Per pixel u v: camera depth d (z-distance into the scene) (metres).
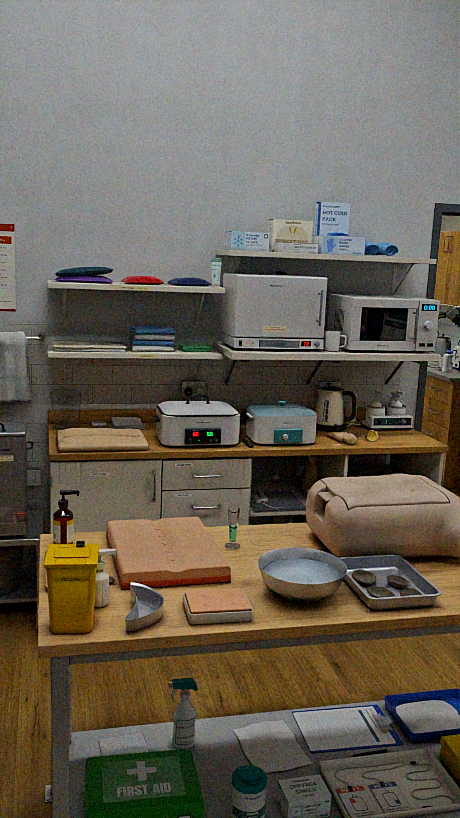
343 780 2.334
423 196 4.088
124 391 3.929
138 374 3.927
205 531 2.341
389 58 3.892
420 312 3.782
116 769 2.180
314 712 2.674
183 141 3.745
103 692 3.127
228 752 2.446
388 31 3.863
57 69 3.548
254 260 3.949
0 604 3.845
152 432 3.771
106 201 3.720
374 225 4.058
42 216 3.667
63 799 1.860
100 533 2.422
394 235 4.096
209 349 3.791
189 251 3.862
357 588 2.044
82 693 3.114
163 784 2.128
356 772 2.373
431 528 2.261
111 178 3.703
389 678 3.322
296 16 3.745
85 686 3.164
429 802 2.256
